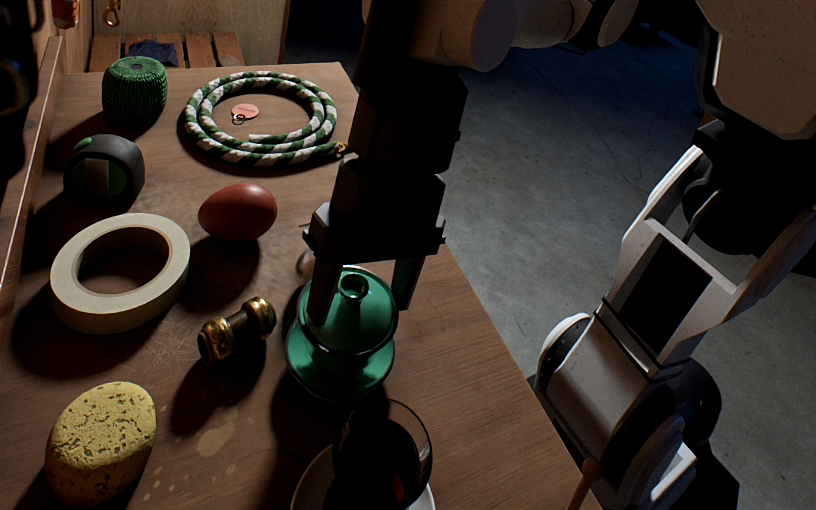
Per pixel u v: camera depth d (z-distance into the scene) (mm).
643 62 3585
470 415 465
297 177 686
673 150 2643
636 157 2519
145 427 381
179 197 618
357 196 423
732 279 1924
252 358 472
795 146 633
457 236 1842
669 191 807
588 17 601
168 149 684
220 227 549
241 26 1922
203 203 567
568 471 441
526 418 473
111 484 359
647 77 3376
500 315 1593
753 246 736
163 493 376
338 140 770
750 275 696
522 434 460
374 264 588
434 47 413
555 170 2298
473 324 546
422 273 590
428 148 425
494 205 2021
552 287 1727
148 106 699
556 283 1745
